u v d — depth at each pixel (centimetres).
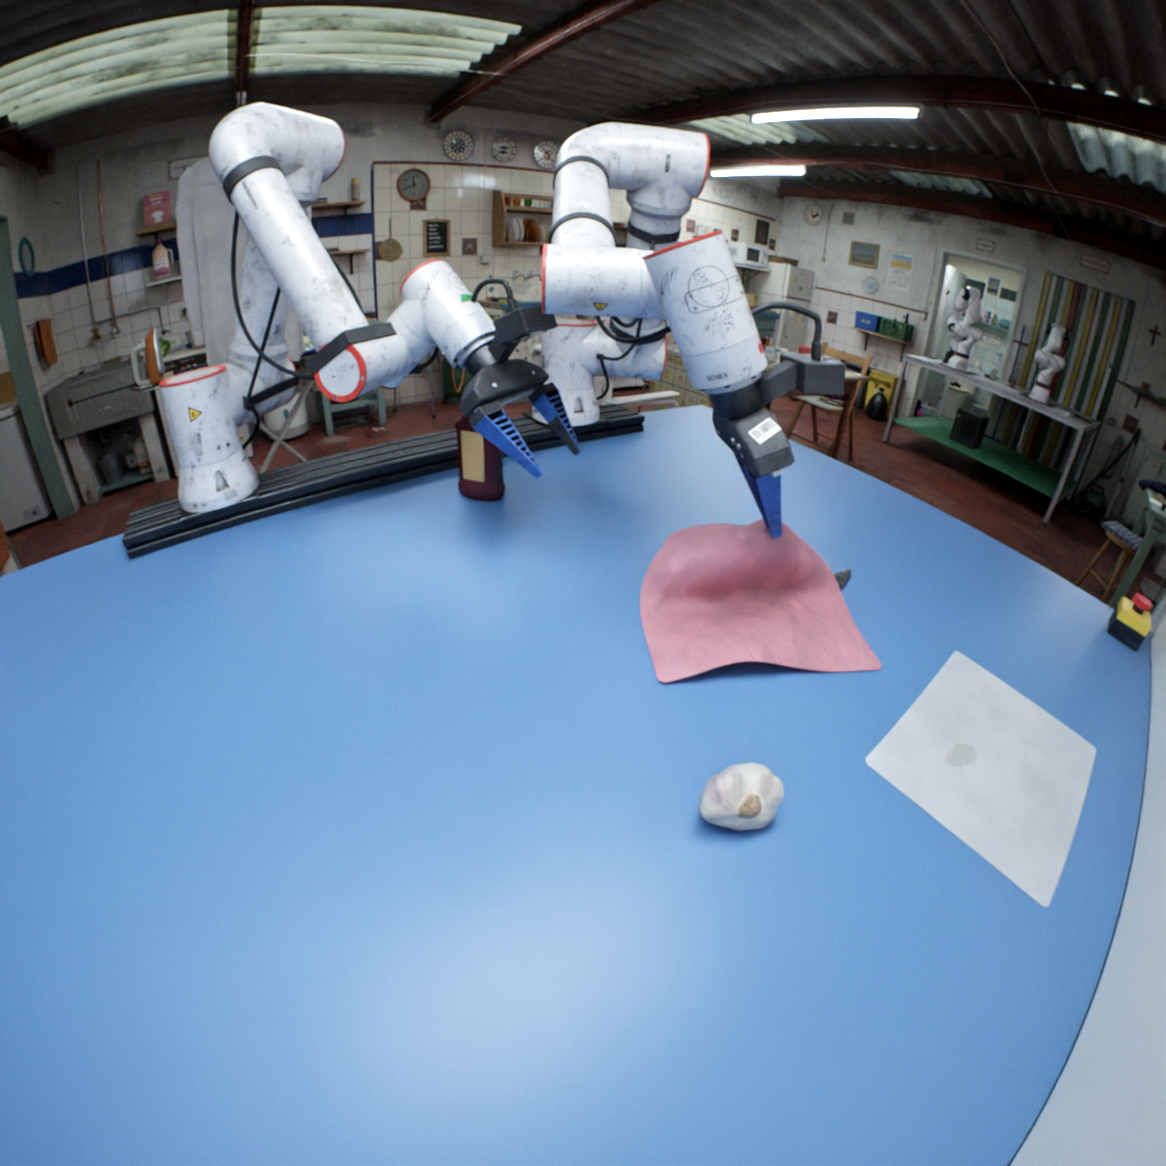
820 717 48.5
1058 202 264.2
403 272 367.9
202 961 24.6
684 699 50.7
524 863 35.5
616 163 64.4
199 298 131.8
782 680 53.1
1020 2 65.5
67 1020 16.7
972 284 517.2
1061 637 59.5
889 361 503.9
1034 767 40.5
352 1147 16.7
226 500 72.0
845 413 302.7
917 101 164.5
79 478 251.7
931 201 376.4
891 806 39.0
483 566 69.2
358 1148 16.7
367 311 353.9
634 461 103.6
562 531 78.0
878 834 36.8
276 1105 17.8
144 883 28.1
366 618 58.7
